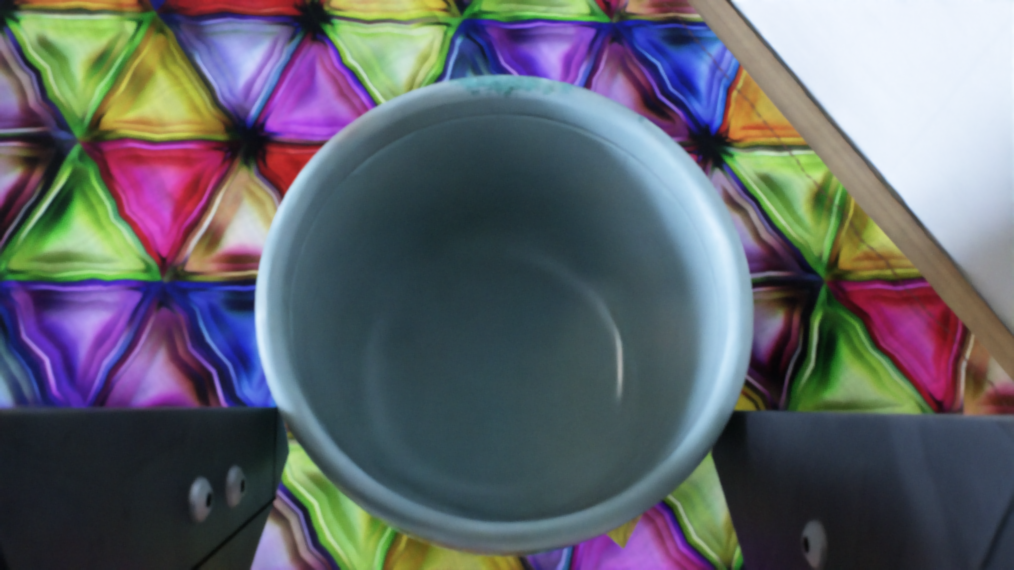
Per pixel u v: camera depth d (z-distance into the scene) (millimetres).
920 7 194
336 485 133
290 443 202
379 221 182
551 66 237
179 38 232
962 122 202
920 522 81
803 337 218
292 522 197
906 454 84
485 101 157
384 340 200
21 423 71
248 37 234
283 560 194
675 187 156
